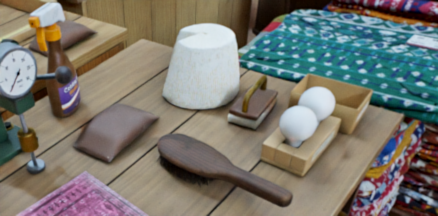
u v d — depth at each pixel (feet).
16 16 4.332
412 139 3.638
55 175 2.605
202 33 2.920
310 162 2.411
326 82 2.810
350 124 2.592
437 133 4.534
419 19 4.069
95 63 3.769
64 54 2.836
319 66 3.409
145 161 2.628
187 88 2.903
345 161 2.476
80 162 2.674
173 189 2.430
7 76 2.122
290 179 2.408
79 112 3.083
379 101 3.034
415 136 4.048
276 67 3.495
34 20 2.508
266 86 2.889
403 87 3.064
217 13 6.410
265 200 2.309
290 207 2.257
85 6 4.424
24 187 2.550
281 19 4.325
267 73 3.486
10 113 3.293
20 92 2.224
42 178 2.595
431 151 4.634
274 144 2.444
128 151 2.713
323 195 2.299
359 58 3.420
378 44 3.532
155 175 2.528
